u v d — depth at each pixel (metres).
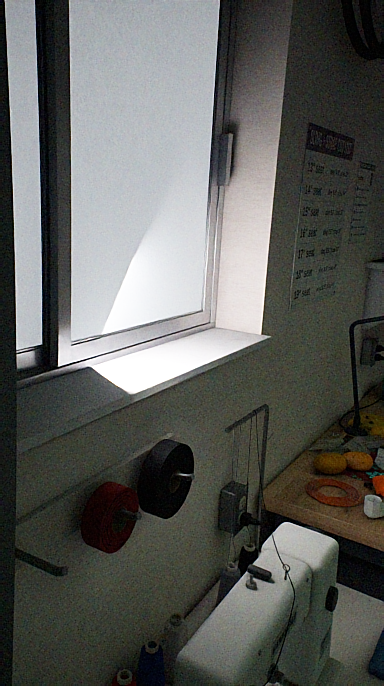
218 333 1.547
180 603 1.401
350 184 1.999
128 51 1.156
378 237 2.436
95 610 1.102
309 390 1.999
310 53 1.527
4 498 0.271
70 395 1.008
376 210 2.336
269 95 1.450
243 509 1.520
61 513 0.943
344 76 1.765
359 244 2.219
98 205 1.146
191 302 1.515
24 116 1.005
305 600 1.055
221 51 1.429
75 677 1.084
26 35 0.988
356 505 1.673
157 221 1.326
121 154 1.182
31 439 0.836
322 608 1.103
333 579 1.147
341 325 2.200
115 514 0.967
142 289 1.318
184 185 1.398
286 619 0.972
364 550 1.624
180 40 1.295
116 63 1.131
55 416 0.910
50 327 1.102
